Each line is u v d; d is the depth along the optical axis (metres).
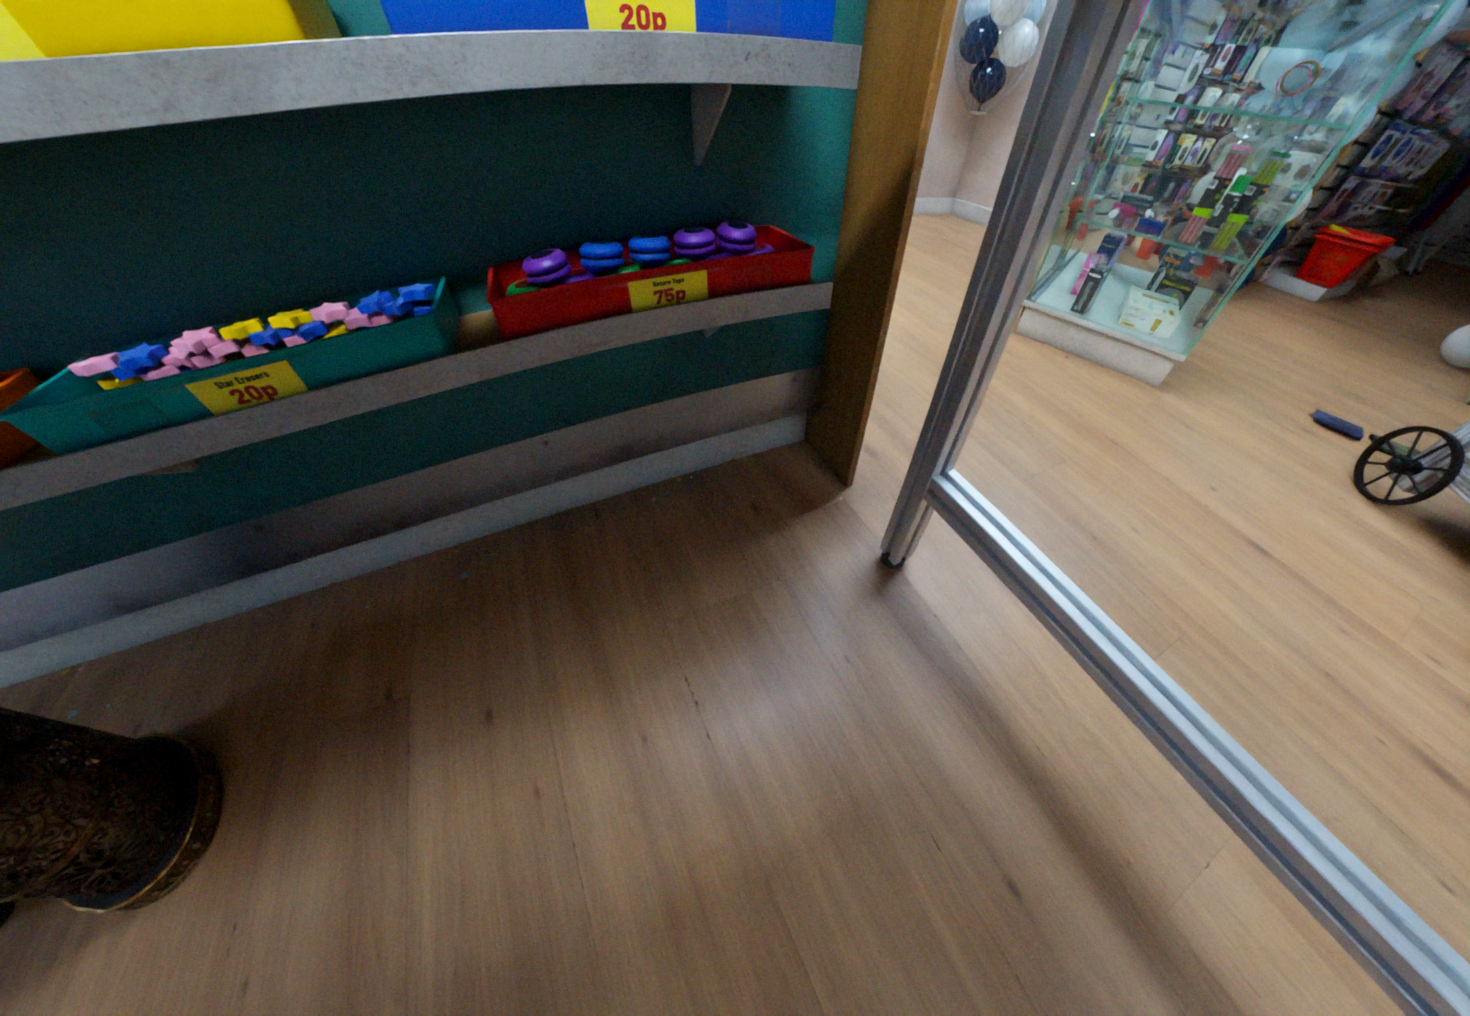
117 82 0.187
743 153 0.479
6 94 0.172
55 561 0.423
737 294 0.468
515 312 0.389
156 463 0.315
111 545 0.442
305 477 0.507
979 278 0.385
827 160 0.523
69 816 0.314
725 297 0.463
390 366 0.368
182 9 0.187
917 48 0.383
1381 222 2.427
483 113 0.357
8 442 0.287
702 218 0.516
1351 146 1.619
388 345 0.356
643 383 0.651
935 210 2.651
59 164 0.257
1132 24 0.236
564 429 0.642
